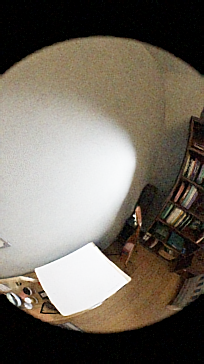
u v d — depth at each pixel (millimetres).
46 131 173
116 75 168
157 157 947
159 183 1040
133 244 788
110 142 340
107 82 178
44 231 297
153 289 483
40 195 237
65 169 265
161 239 876
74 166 283
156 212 1186
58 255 444
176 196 668
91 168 337
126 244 816
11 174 149
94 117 240
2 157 114
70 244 478
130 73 181
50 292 151
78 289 212
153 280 631
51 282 210
